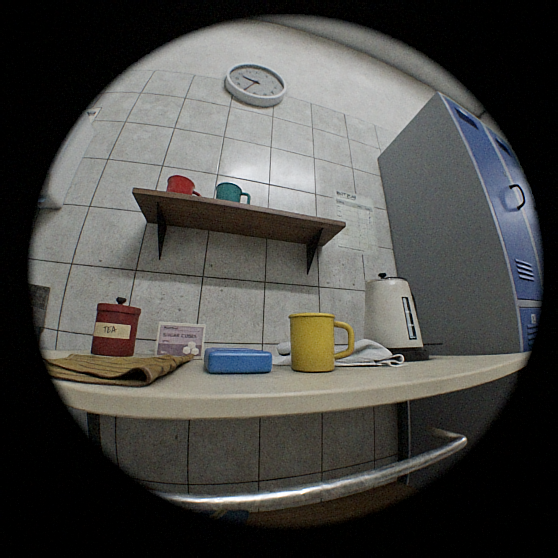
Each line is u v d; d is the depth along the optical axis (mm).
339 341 771
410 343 525
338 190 970
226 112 926
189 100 890
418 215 839
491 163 681
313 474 619
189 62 967
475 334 584
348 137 1109
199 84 935
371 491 603
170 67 924
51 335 521
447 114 706
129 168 728
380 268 916
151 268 661
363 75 1394
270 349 696
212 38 1086
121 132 756
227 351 321
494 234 556
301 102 1090
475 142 687
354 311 822
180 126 838
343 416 699
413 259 848
